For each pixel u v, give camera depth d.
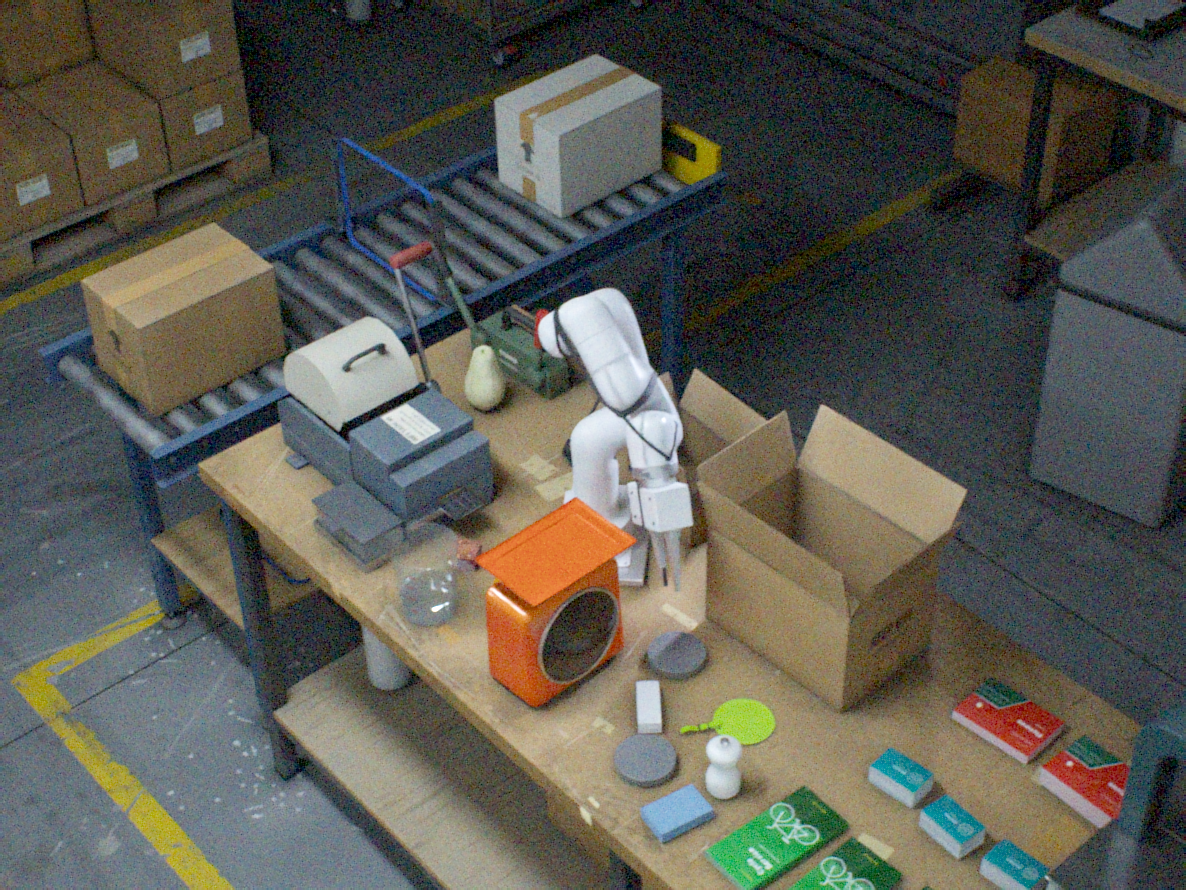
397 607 3.390
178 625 4.624
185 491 5.026
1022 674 3.230
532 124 4.332
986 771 3.066
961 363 5.387
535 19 6.761
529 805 3.888
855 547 3.314
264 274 3.877
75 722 4.392
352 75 6.787
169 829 4.141
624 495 3.472
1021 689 3.204
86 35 6.021
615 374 3.143
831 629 3.081
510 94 4.422
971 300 5.625
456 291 3.892
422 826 3.852
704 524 3.478
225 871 4.051
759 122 6.466
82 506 4.987
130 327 3.753
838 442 3.276
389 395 3.574
